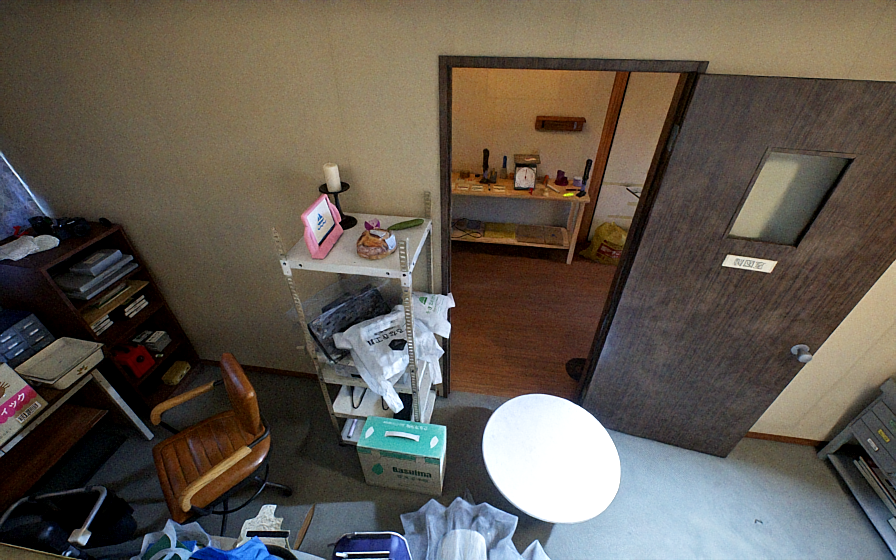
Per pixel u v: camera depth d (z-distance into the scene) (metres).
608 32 1.305
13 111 1.855
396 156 1.689
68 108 1.799
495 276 3.873
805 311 1.650
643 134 3.652
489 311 3.433
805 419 2.270
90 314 2.115
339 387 2.750
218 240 2.147
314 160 1.762
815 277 1.557
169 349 2.579
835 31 1.213
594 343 2.288
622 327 1.981
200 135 1.776
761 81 1.250
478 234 4.156
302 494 2.152
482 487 2.186
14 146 1.979
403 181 1.755
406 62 1.458
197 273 2.334
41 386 1.869
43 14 1.561
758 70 1.304
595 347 2.222
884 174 1.297
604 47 1.332
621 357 2.099
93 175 2.011
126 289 2.291
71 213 2.199
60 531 1.424
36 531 1.354
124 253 2.256
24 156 2.007
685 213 1.560
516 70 3.466
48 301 1.927
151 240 2.228
